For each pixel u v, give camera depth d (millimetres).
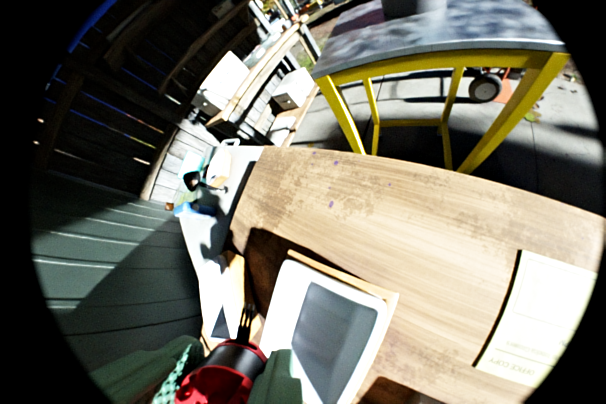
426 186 113
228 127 1163
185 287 410
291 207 185
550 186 378
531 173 462
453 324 71
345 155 166
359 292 78
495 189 80
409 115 1011
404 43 165
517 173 517
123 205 574
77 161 380
